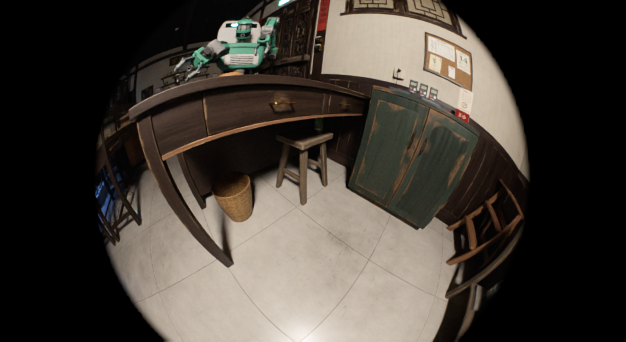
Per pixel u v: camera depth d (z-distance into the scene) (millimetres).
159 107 127
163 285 238
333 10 623
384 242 742
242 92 279
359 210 969
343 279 556
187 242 546
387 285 505
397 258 639
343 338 287
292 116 453
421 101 486
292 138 763
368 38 678
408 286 472
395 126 656
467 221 552
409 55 559
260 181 1133
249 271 535
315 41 958
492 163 347
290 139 752
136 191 637
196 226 320
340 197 1071
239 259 576
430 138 532
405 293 441
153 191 754
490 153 349
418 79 627
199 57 200
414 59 552
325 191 1115
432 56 419
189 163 611
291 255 651
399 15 328
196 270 437
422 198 679
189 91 163
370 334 284
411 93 594
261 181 1135
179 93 146
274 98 362
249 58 726
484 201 463
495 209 315
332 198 1053
